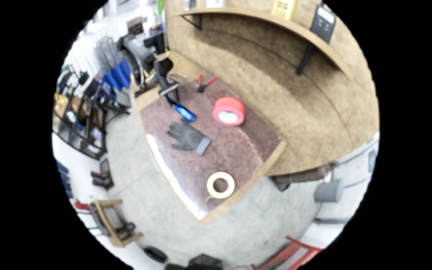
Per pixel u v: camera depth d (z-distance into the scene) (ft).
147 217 2.473
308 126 0.992
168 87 1.317
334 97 0.503
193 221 2.759
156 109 1.628
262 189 3.532
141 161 3.750
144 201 2.862
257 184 3.650
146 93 1.828
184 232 2.414
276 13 0.344
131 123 4.639
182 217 2.801
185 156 1.289
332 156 0.703
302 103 0.941
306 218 2.286
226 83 2.010
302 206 2.808
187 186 1.101
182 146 1.297
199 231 2.521
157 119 1.531
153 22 7.794
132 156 3.785
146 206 2.760
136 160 3.729
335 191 1.491
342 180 1.505
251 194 3.439
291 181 2.365
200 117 1.594
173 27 2.043
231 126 1.550
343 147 0.504
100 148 2.959
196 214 0.924
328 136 0.729
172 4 1.205
